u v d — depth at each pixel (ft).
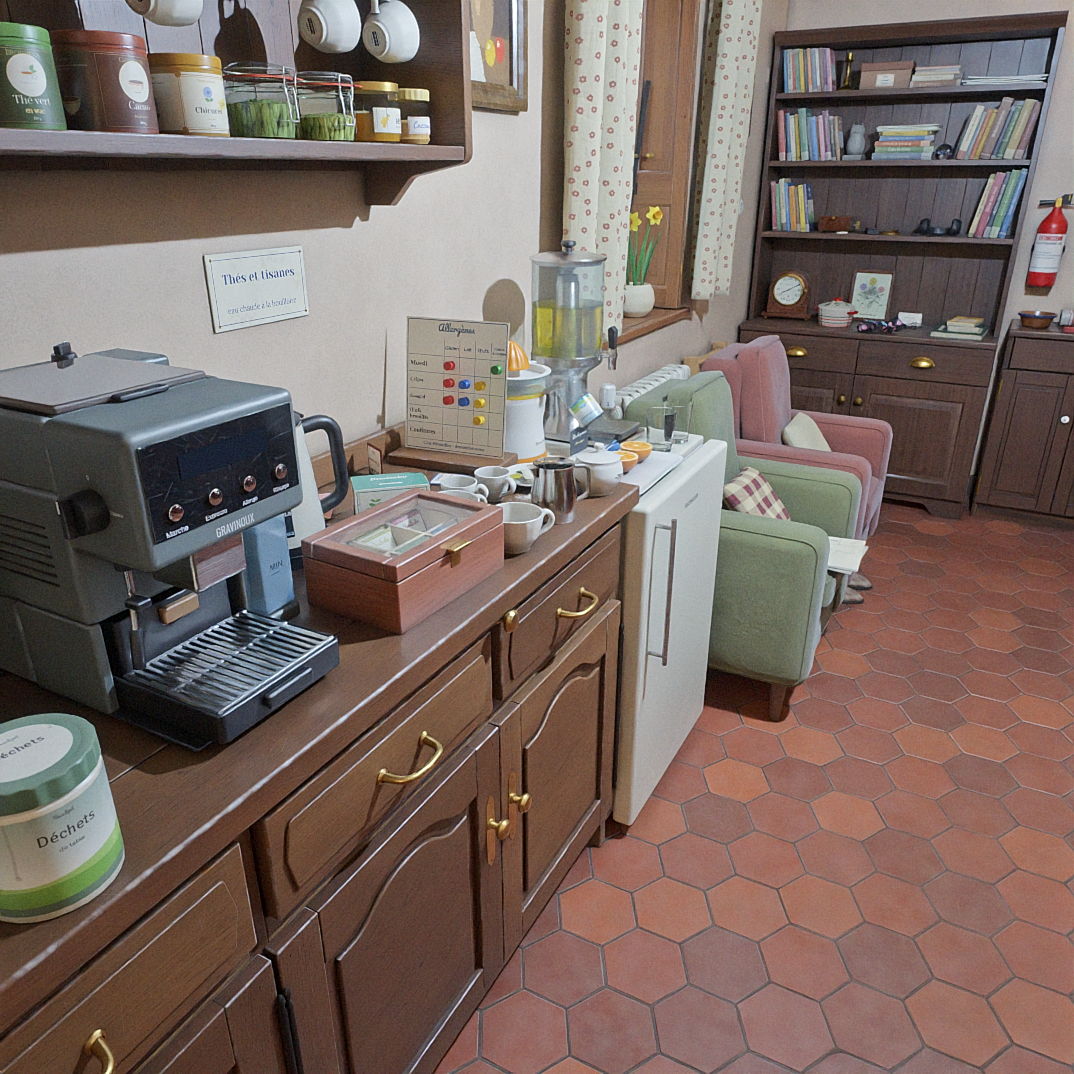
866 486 9.130
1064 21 10.504
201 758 2.929
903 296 13.155
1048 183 11.844
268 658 3.202
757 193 12.970
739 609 7.689
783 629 7.565
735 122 9.983
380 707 3.339
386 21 4.524
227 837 2.716
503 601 4.093
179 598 3.293
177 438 2.665
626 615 5.938
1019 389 12.003
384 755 3.524
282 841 3.065
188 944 2.726
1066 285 12.157
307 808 3.136
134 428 2.575
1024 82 10.980
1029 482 12.358
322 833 3.247
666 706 6.851
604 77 7.000
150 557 2.674
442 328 5.660
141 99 3.229
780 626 7.568
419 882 4.029
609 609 5.631
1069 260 12.038
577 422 6.951
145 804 2.717
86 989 2.419
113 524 2.672
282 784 2.905
